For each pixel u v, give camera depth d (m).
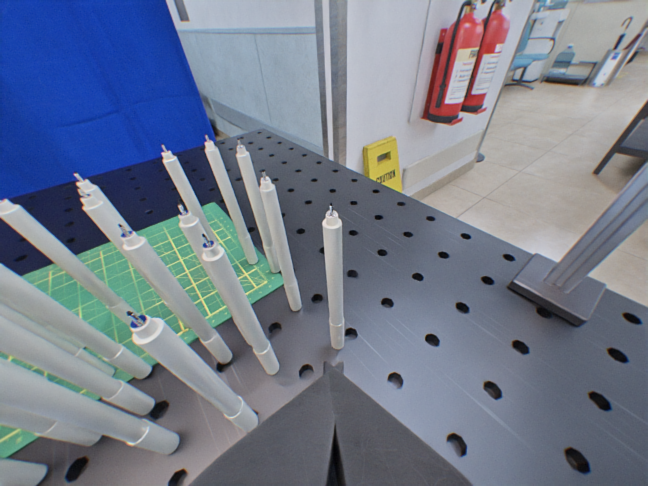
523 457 0.158
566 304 0.223
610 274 1.267
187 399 0.192
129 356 0.184
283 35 1.324
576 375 0.191
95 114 0.570
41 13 0.470
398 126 1.263
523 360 0.201
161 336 0.085
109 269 0.297
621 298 0.238
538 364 0.198
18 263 0.316
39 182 0.633
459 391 0.187
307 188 0.421
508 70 1.674
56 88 0.510
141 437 0.141
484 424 0.172
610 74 3.754
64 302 0.264
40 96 0.502
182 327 0.235
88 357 0.185
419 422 0.174
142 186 0.454
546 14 1.649
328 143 1.134
